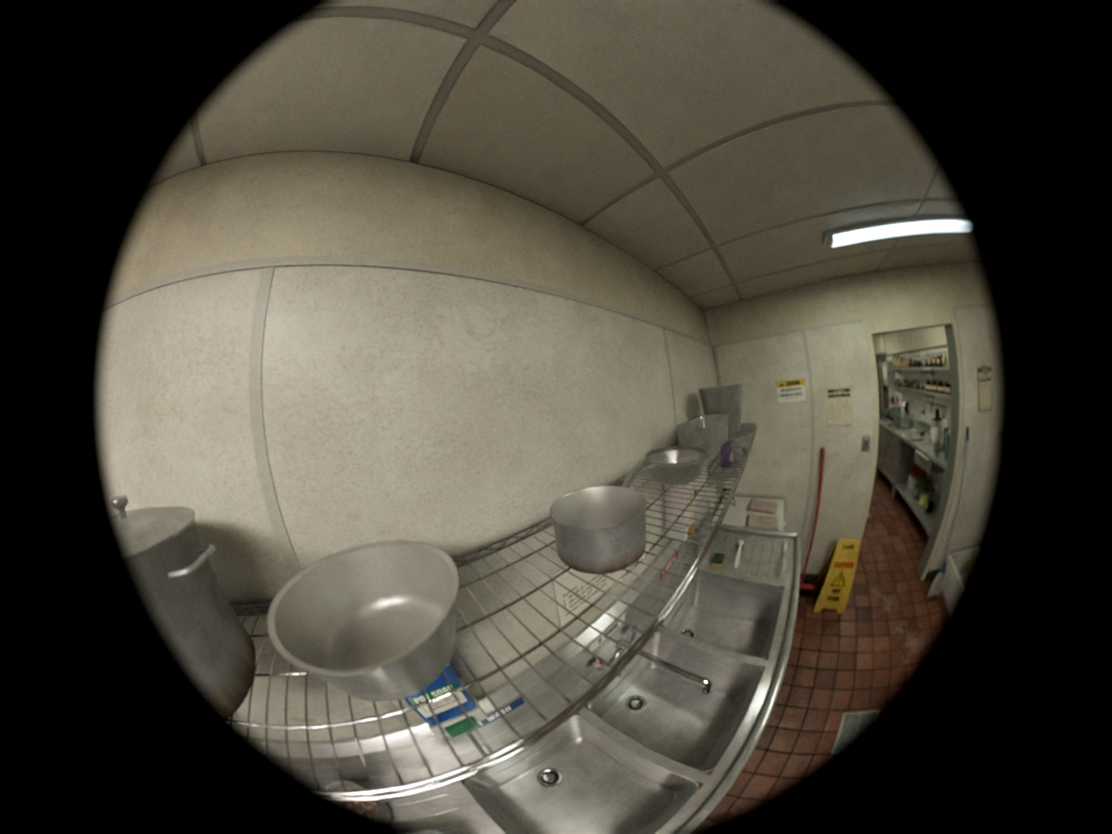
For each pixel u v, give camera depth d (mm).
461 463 444
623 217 733
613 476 745
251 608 121
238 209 137
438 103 250
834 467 1060
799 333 1247
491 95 259
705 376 1562
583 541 331
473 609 409
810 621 713
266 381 228
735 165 408
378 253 361
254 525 182
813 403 1209
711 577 943
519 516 514
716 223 715
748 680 352
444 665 150
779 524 1121
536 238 630
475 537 442
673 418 1090
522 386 551
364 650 154
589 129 373
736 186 494
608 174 528
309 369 280
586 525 487
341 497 296
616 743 261
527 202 619
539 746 292
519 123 345
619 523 470
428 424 410
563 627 232
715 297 1547
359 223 329
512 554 491
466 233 488
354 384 330
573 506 479
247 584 137
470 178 494
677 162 458
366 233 341
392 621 218
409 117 258
